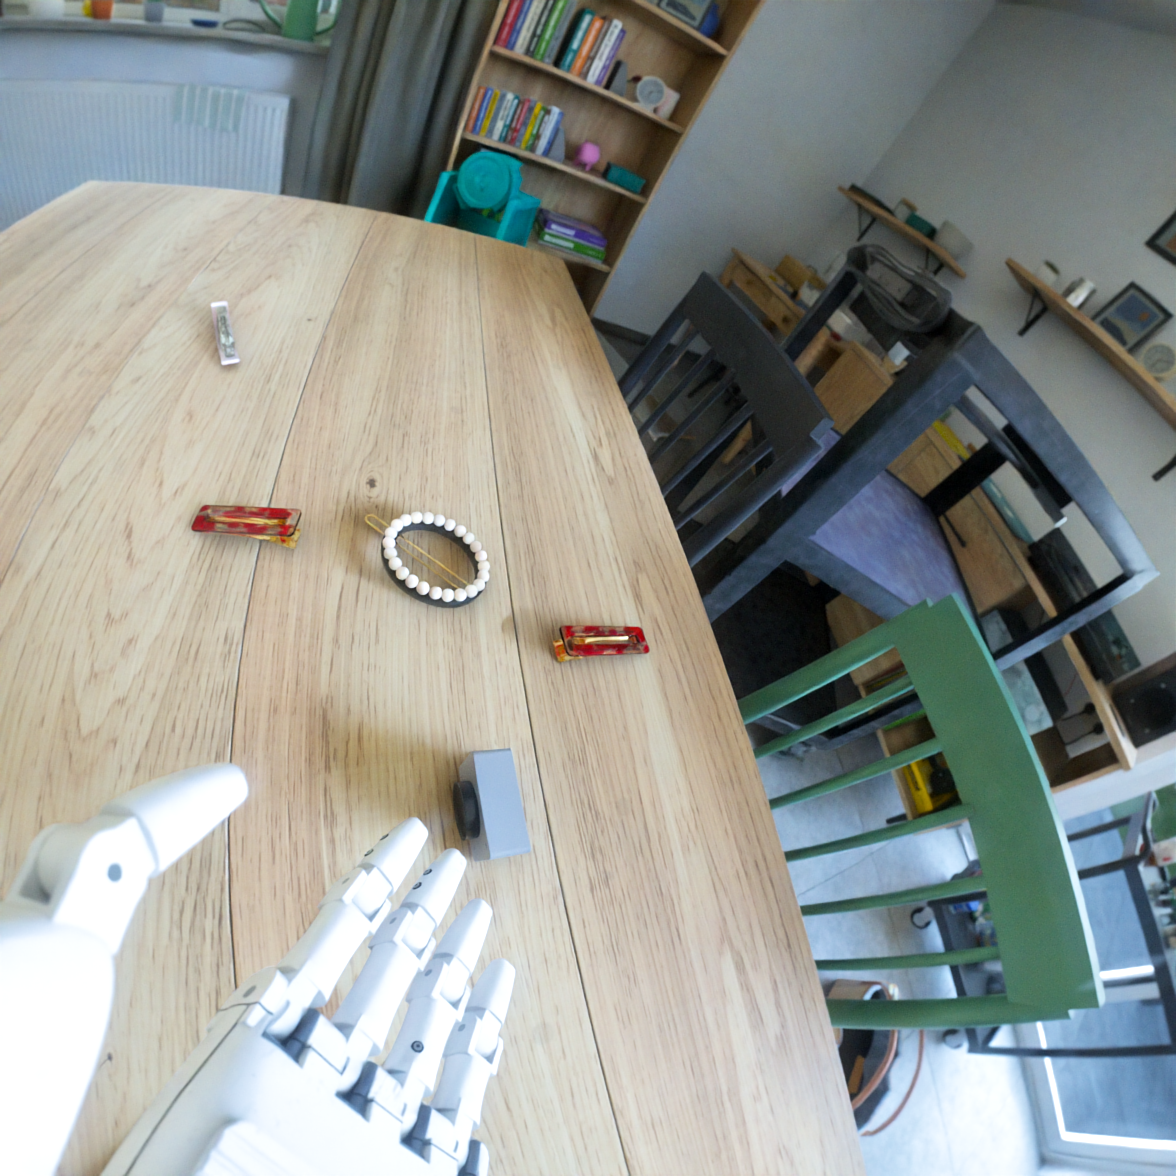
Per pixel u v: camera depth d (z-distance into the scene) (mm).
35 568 177
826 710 1221
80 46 592
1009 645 809
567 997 196
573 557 367
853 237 1877
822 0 1036
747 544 750
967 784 333
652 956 225
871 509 921
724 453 2097
